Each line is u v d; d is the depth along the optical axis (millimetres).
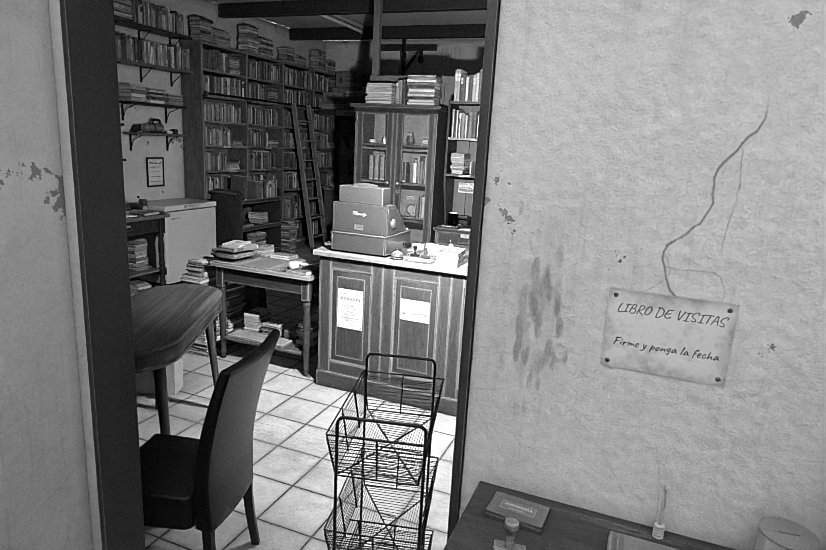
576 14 1030
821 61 910
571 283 1123
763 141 960
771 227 979
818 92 919
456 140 5403
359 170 5451
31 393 1590
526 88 1086
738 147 975
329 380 3963
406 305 3640
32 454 1617
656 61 997
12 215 1478
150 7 6020
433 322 3599
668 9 975
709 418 1074
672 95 997
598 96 1042
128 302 1765
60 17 1487
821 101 920
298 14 6800
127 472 1851
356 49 9339
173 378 3710
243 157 7620
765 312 1006
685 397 1083
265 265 4145
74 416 1726
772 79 939
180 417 3452
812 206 951
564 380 1165
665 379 1091
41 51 1491
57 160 1570
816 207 949
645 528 1146
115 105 1631
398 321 3686
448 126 5164
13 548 1602
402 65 8833
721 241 1011
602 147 1055
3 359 1506
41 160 1529
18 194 1485
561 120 1073
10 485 1570
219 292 3361
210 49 6829
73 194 1590
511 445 1236
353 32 8211
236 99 7264
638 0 989
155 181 6626
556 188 1100
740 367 1038
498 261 1170
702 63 971
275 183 7487
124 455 1830
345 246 3725
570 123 1068
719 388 1058
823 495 1026
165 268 5971
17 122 1459
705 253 1024
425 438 1598
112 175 1653
